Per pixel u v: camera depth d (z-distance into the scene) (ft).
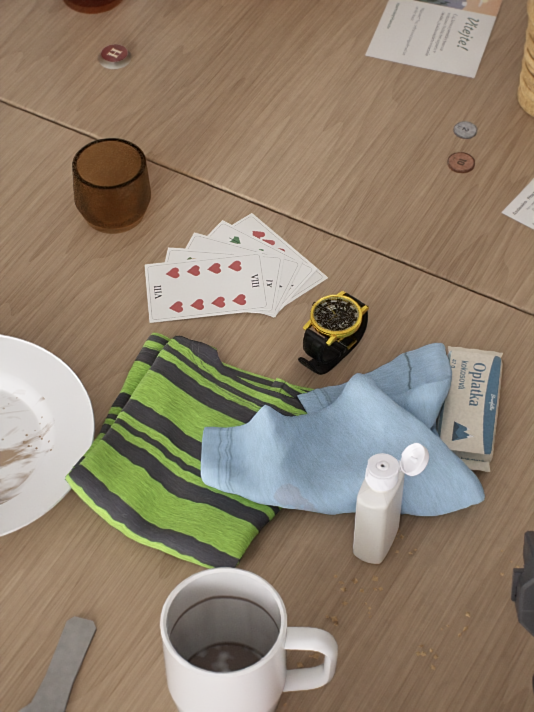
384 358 4.444
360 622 3.938
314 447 4.188
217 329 4.511
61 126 5.023
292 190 4.843
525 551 3.742
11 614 3.958
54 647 3.901
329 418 4.265
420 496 4.057
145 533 4.055
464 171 4.877
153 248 4.701
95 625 3.937
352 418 4.231
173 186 4.856
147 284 4.604
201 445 4.231
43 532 4.103
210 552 3.996
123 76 5.160
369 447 4.160
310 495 4.049
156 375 4.332
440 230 4.738
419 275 4.630
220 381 4.376
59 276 4.637
